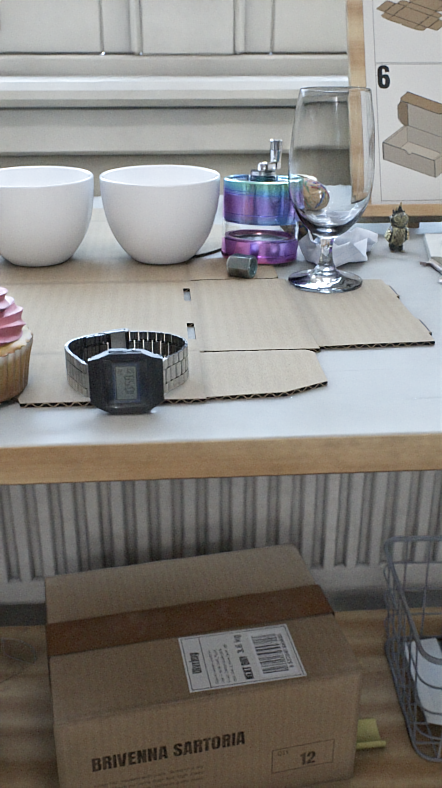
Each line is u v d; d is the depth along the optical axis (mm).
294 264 667
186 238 634
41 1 1030
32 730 922
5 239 623
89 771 775
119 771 784
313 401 426
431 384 447
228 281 613
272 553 976
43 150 1001
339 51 1079
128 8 1040
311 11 1057
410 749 899
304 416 410
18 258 637
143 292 587
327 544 1175
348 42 772
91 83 956
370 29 773
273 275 627
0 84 949
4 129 988
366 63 770
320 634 848
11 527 1134
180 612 876
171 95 961
